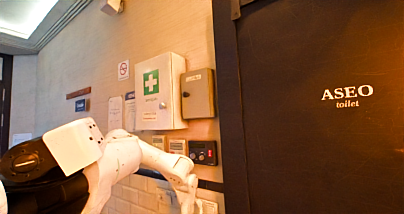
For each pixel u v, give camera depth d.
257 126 0.649
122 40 1.306
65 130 0.223
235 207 0.673
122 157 0.373
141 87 0.937
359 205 0.479
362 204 0.475
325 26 0.543
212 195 0.799
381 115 0.462
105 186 0.320
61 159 0.220
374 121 0.469
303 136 0.563
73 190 0.279
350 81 0.502
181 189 0.671
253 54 0.671
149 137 1.074
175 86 0.840
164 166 0.640
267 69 0.638
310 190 0.545
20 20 2.212
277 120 0.610
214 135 0.809
